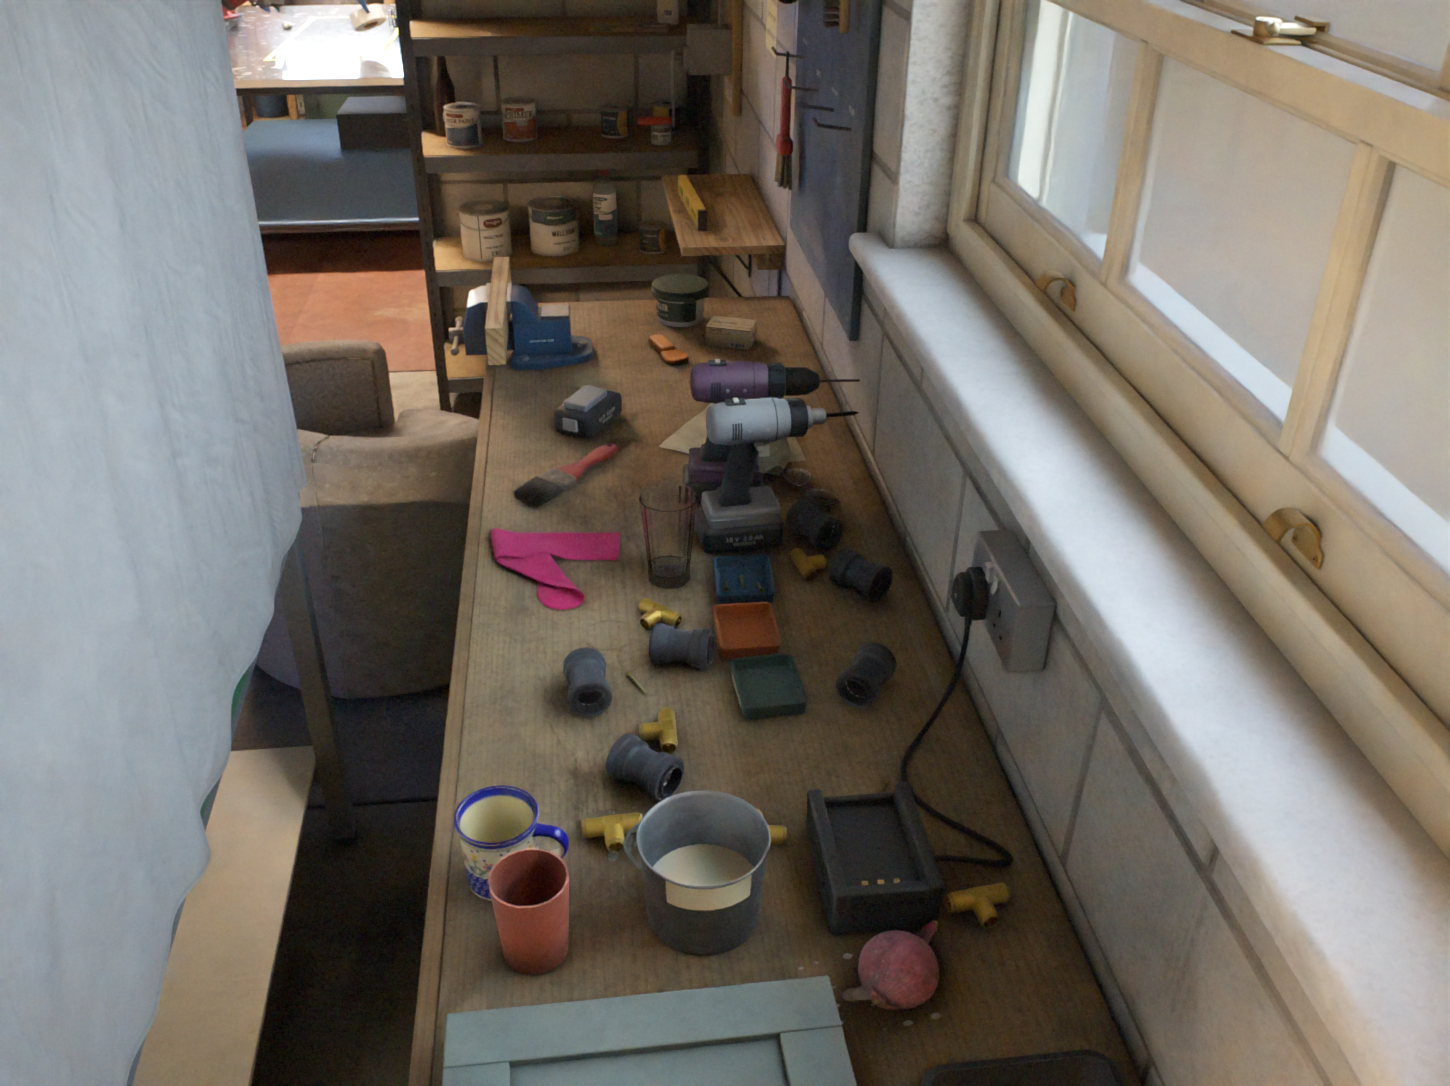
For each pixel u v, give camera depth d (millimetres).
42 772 1019
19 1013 919
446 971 1176
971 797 1389
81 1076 1049
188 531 1443
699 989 1105
